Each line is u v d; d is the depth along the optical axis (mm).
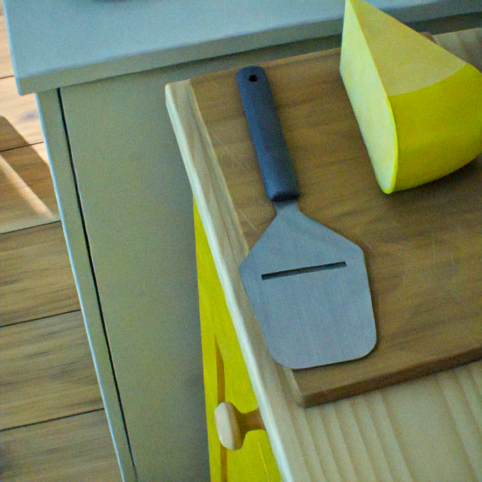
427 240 682
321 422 629
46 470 1547
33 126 1934
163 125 892
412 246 680
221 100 752
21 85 799
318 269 665
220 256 698
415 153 654
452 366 645
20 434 1581
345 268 665
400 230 687
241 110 746
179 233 1016
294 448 619
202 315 1007
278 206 693
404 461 613
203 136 747
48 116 850
